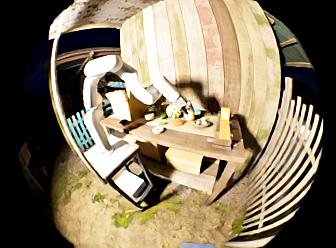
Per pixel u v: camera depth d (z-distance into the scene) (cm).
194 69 75.2
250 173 90.8
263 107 56.2
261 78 47.3
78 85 298.8
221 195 79.4
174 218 65.4
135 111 83.2
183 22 53.7
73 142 66.2
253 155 77.8
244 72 54.2
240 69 55.0
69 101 274.2
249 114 67.5
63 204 40.7
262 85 49.4
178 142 49.9
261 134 65.6
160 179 114.2
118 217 61.8
